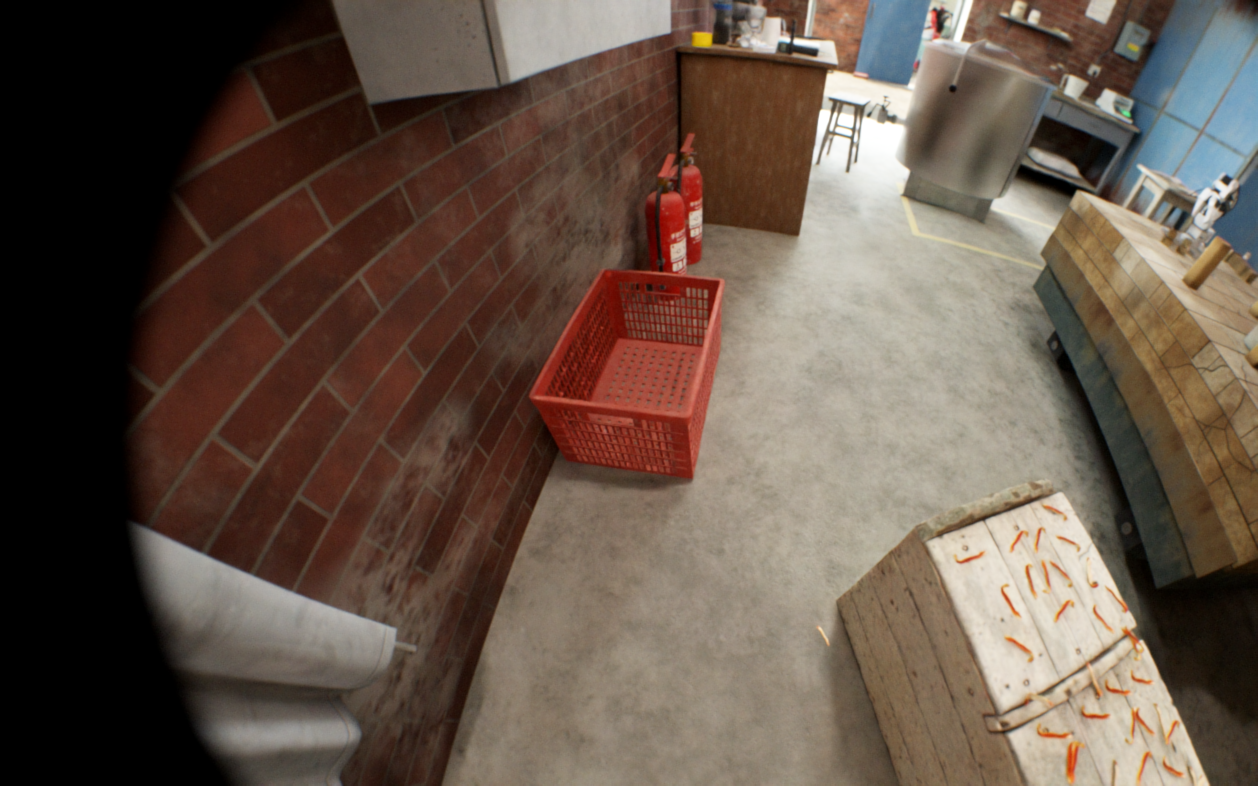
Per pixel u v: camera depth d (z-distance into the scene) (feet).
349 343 1.277
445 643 2.029
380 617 1.527
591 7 1.320
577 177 2.826
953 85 5.393
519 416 2.734
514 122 1.934
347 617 1.143
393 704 1.559
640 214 4.354
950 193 7.219
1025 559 1.640
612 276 3.656
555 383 3.002
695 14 4.256
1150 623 2.961
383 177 1.238
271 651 0.796
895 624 2.072
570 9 1.199
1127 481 3.028
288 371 1.024
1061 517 1.804
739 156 5.101
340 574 1.307
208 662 0.617
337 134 0.975
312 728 0.927
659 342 4.324
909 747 2.045
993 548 1.664
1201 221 3.221
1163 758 1.128
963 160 6.369
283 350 0.992
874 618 2.334
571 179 2.749
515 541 2.845
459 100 1.488
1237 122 5.329
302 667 0.910
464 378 2.073
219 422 0.790
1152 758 1.140
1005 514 1.769
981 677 1.404
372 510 1.491
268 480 0.979
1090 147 9.806
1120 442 3.175
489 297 2.164
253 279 0.833
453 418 2.025
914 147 6.813
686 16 3.990
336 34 0.809
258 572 0.932
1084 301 3.681
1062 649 1.407
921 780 1.930
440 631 1.987
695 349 4.315
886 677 2.258
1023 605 1.520
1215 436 2.147
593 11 1.345
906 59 16.901
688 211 4.629
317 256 1.051
